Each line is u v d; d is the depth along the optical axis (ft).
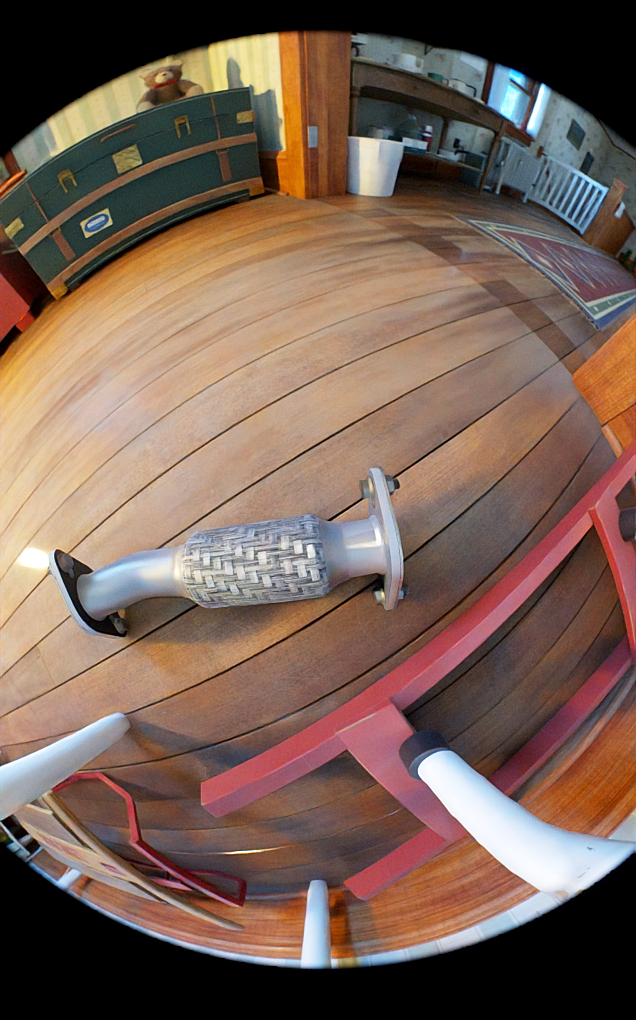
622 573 0.659
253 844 0.558
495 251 1.585
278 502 0.988
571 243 2.369
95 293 1.470
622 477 0.724
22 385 1.241
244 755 0.743
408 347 1.167
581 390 1.133
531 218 2.510
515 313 1.300
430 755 0.473
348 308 1.235
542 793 0.522
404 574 0.925
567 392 1.144
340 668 0.847
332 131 0.922
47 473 1.029
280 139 1.098
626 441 0.960
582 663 0.785
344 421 1.064
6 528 0.954
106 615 0.719
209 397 1.100
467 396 1.103
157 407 1.096
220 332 1.202
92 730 0.535
